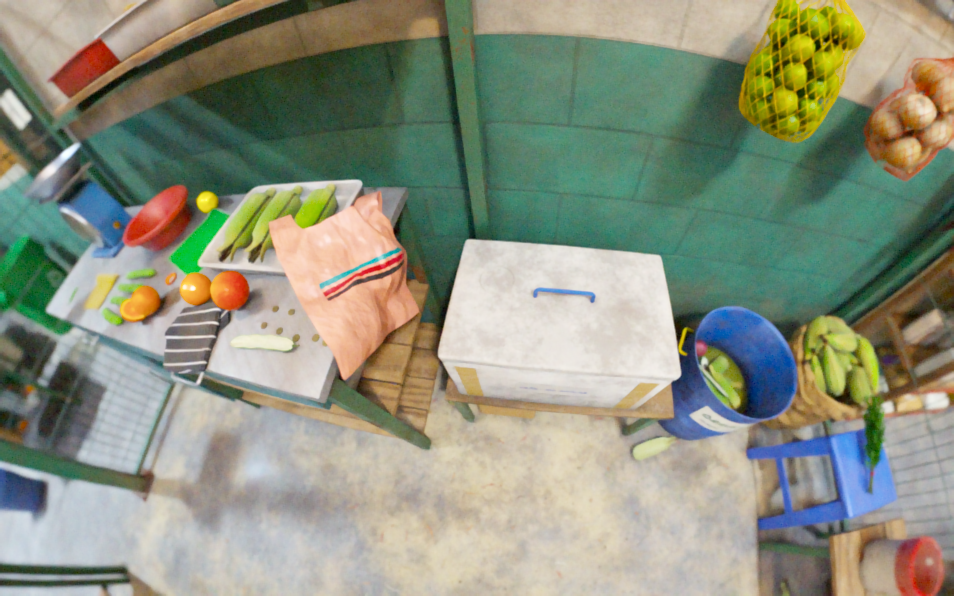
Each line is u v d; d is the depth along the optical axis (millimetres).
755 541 936
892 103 339
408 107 669
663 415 890
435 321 1333
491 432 1264
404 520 1076
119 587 737
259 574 912
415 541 1033
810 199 682
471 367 733
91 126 636
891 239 696
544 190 838
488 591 933
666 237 914
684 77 527
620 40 495
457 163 795
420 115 685
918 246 652
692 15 425
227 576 886
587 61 541
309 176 864
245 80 593
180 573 852
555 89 602
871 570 485
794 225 768
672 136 644
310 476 1156
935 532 723
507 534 1047
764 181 680
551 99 623
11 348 1088
